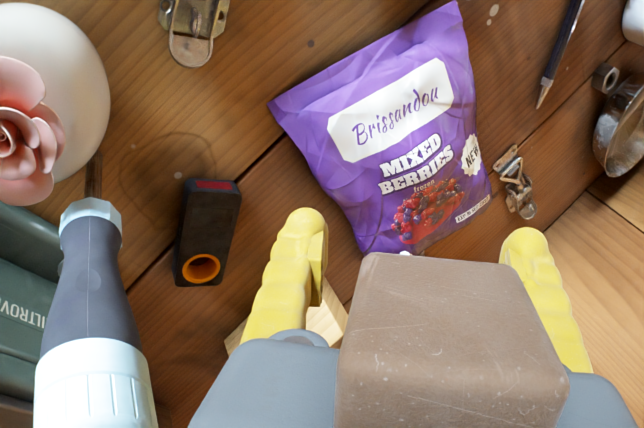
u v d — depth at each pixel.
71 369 0.110
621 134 0.507
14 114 0.137
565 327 0.114
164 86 0.241
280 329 0.114
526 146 0.439
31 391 0.191
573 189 0.553
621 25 0.394
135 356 0.129
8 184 0.155
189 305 0.357
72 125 0.170
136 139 0.252
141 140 0.254
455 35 0.283
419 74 0.282
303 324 0.128
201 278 0.322
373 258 0.078
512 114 0.397
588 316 0.497
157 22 0.218
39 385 0.110
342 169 0.308
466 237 0.491
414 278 0.071
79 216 0.175
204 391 0.445
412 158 0.310
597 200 0.562
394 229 0.357
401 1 0.275
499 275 0.072
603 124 0.450
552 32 0.355
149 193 0.278
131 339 0.135
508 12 0.320
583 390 0.070
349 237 0.396
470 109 0.316
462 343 0.053
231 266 0.352
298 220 0.177
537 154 0.459
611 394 0.069
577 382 0.073
